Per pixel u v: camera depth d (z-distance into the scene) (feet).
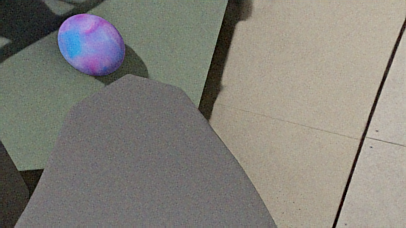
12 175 0.222
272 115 3.177
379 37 2.522
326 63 2.818
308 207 2.739
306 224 2.730
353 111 2.575
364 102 2.523
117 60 0.404
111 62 0.394
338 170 2.593
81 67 0.381
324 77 2.812
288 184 2.920
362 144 2.474
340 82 2.694
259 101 3.331
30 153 0.422
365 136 2.477
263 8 3.487
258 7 3.546
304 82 2.957
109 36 0.377
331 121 2.701
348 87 2.636
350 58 2.663
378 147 2.381
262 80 3.343
